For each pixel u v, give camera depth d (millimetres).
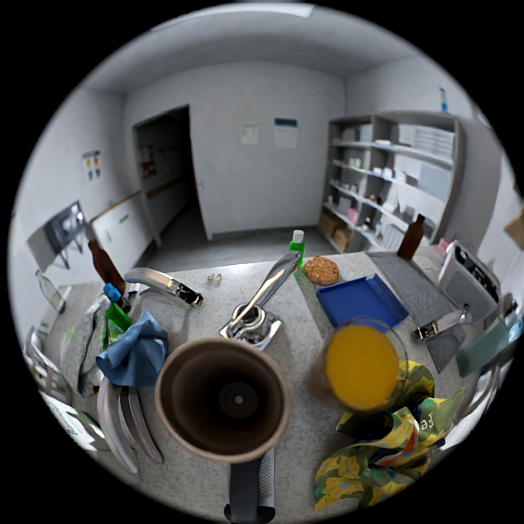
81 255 658
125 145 975
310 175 1871
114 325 166
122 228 1207
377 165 1028
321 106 1188
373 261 356
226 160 1581
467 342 101
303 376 167
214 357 127
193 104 969
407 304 236
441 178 418
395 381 67
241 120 1266
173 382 92
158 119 1497
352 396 69
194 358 117
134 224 1439
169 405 71
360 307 242
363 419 89
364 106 876
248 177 1782
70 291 221
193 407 92
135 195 1378
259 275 325
